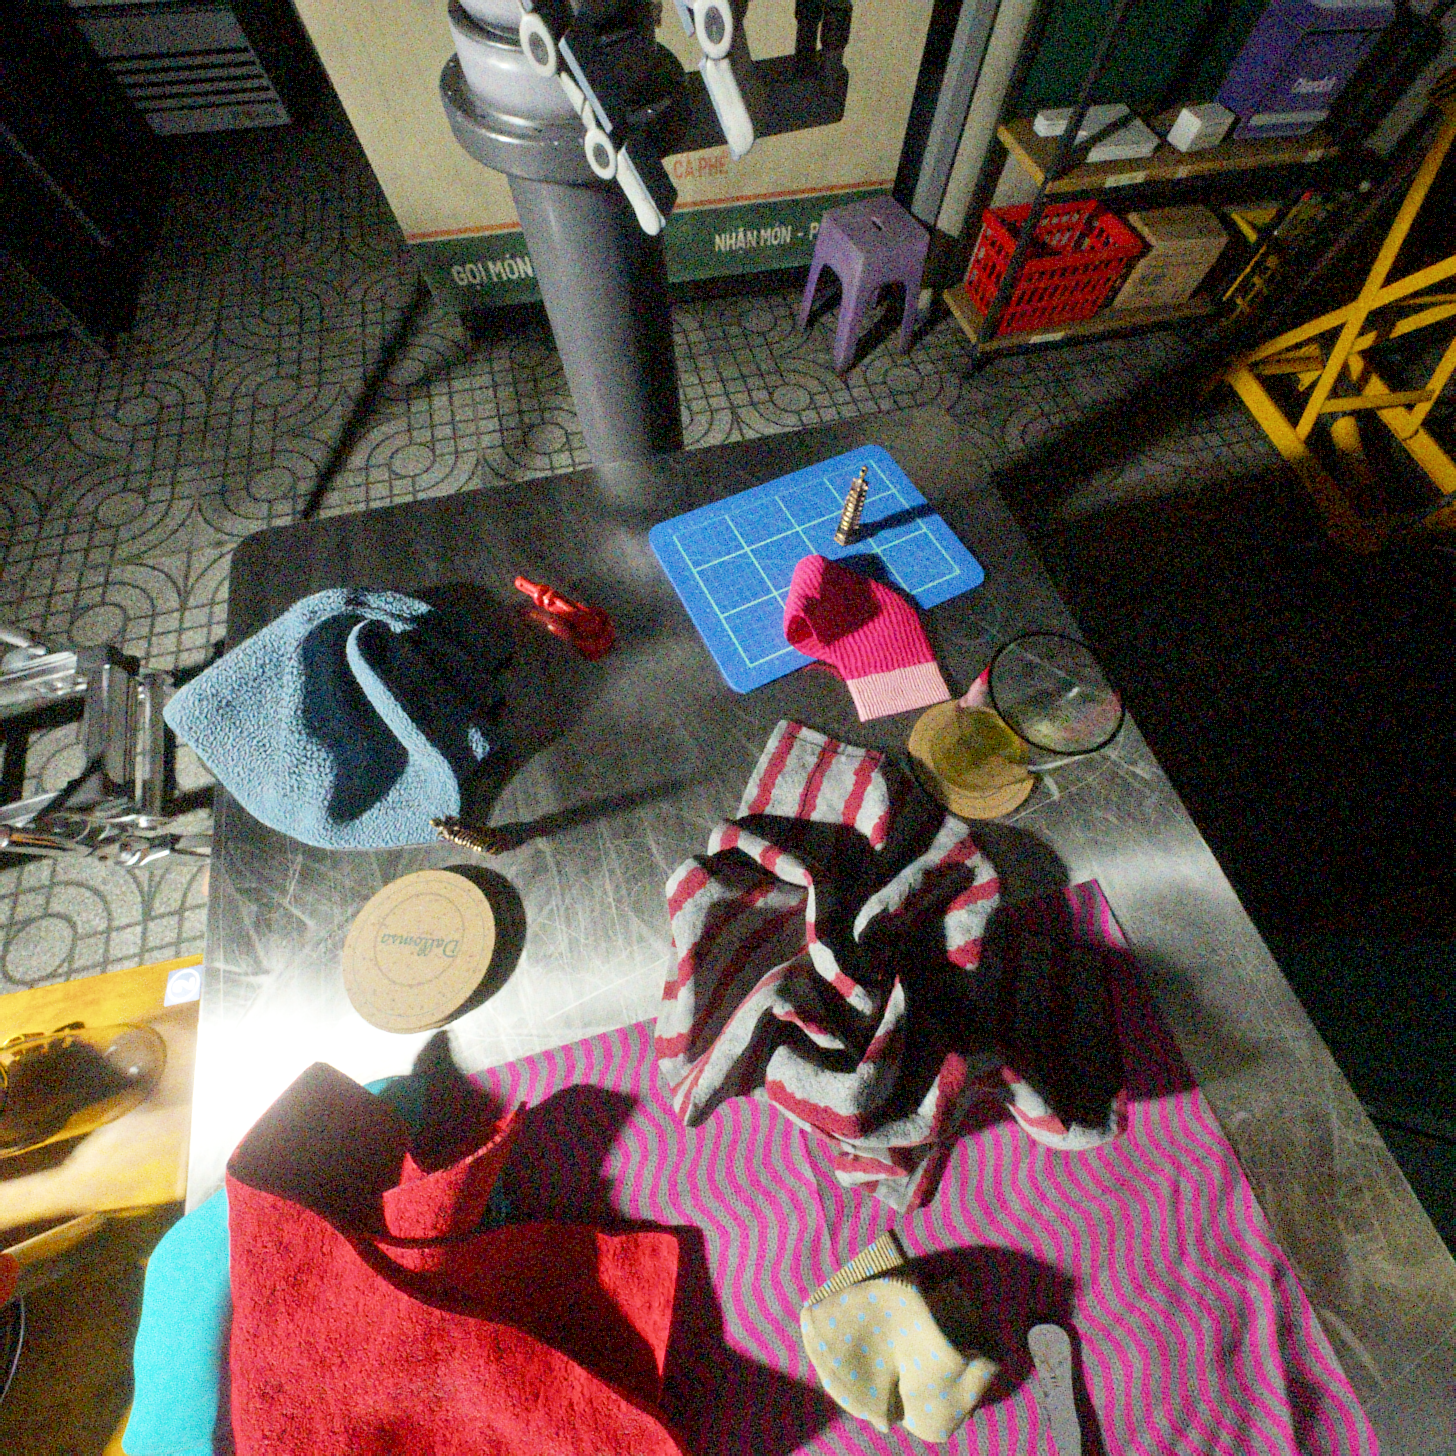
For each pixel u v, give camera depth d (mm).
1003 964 291
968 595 386
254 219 1756
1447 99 981
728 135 195
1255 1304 245
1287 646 1266
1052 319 1499
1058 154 1121
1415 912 963
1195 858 321
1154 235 1416
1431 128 1550
